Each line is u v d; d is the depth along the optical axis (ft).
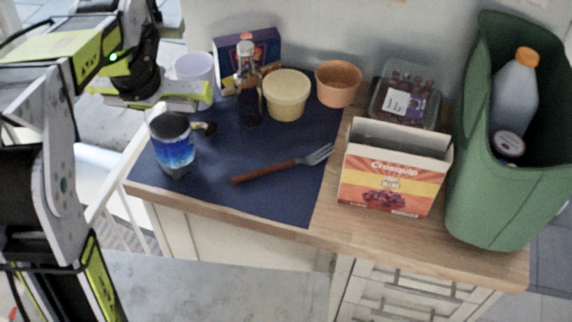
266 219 2.556
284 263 3.209
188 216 3.088
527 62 2.256
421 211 2.511
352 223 2.550
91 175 6.418
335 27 3.095
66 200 0.994
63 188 1.001
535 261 5.647
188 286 2.180
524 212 1.971
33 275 1.144
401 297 3.123
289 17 3.138
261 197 2.646
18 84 0.904
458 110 2.713
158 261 2.259
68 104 1.007
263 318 2.089
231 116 3.048
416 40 2.977
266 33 2.938
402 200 2.476
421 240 2.485
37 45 1.120
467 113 2.393
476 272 2.357
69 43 1.112
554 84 2.467
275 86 2.899
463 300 2.871
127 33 1.490
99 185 6.309
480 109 2.097
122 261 2.250
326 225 2.539
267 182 2.714
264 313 2.105
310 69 3.451
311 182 2.721
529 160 2.720
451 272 2.395
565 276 5.486
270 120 3.034
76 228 1.084
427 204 2.451
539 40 2.534
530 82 2.317
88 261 1.101
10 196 0.888
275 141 2.918
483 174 1.905
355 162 2.328
